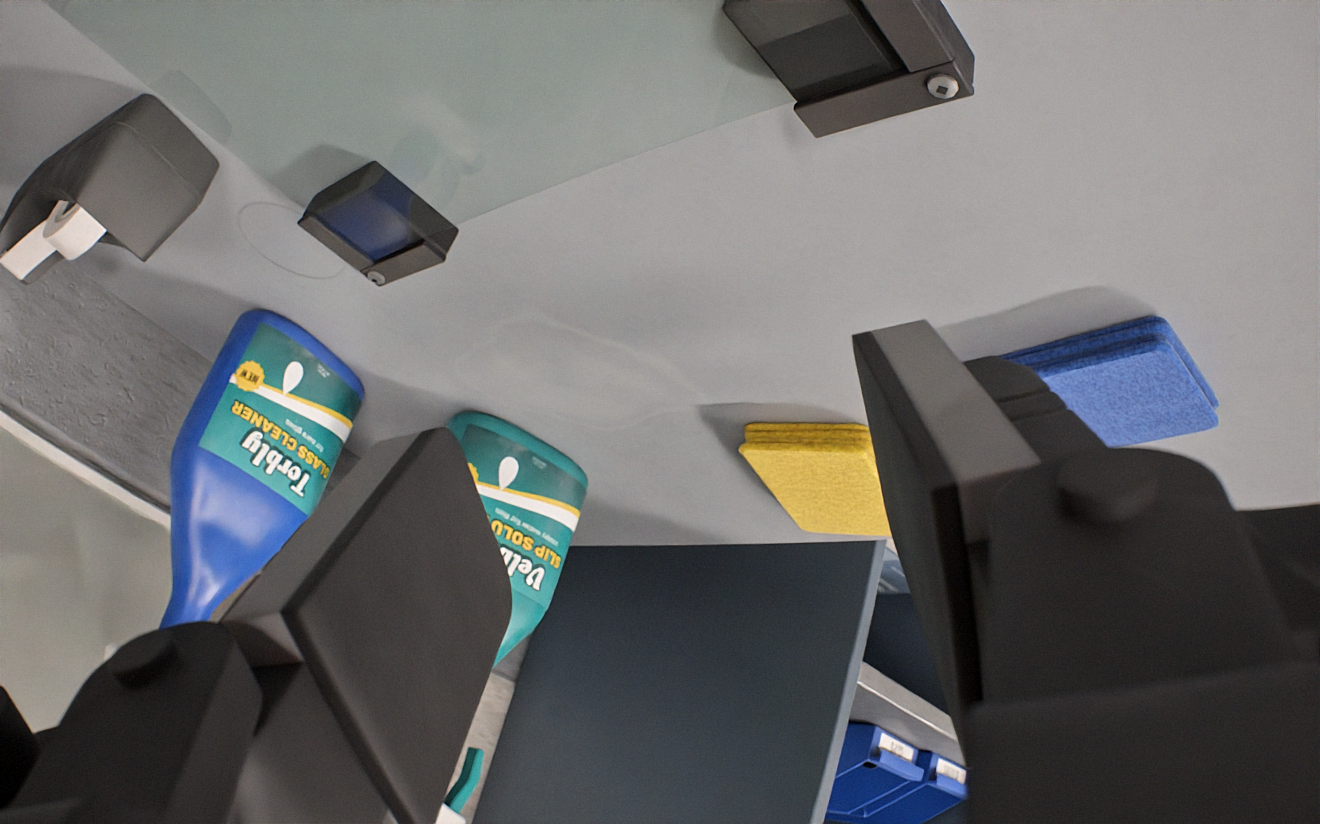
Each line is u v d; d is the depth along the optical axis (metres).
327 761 0.055
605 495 0.653
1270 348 0.323
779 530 0.628
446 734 0.071
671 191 0.348
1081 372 0.348
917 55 0.236
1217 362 0.342
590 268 0.408
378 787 0.060
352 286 0.477
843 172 0.315
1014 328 0.365
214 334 0.586
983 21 0.240
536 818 0.719
